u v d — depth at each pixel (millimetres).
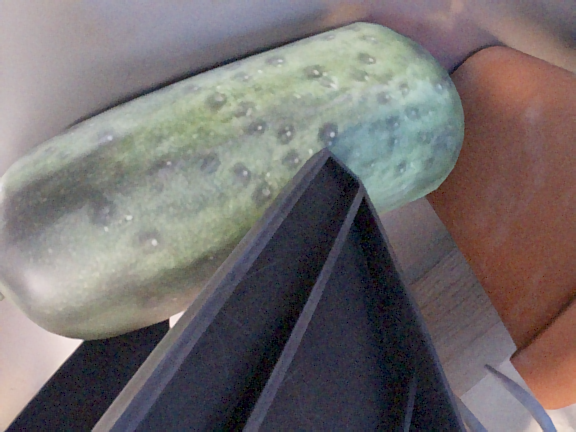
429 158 95
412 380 60
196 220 76
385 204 100
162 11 88
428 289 326
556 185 117
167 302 81
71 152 75
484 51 163
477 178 149
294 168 83
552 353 111
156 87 103
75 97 90
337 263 67
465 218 160
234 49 108
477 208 151
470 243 162
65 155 74
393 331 66
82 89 90
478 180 148
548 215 119
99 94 94
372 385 58
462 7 141
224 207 78
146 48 93
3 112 79
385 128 89
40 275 66
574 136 115
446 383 57
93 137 77
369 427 53
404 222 243
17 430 65
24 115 84
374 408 56
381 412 56
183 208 76
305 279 58
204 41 101
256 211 81
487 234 147
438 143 94
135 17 85
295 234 62
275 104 84
